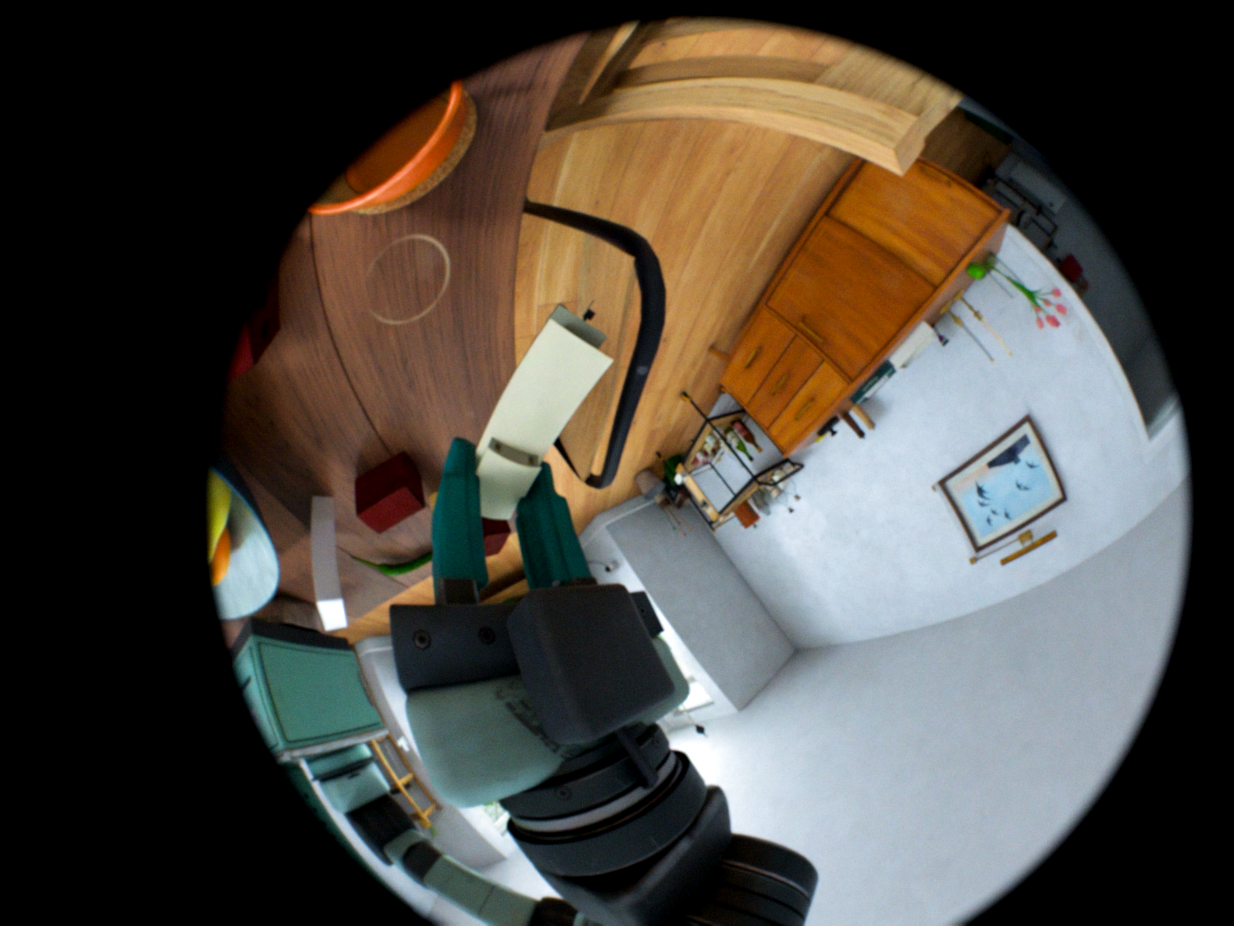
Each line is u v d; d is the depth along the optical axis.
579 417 0.373
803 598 2.349
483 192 0.062
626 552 2.563
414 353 0.129
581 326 0.097
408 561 0.299
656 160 0.387
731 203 0.652
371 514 0.152
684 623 2.449
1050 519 0.656
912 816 0.391
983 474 0.943
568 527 0.115
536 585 0.107
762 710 1.994
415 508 0.203
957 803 0.297
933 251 0.467
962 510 1.096
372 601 0.264
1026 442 0.691
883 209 0.484
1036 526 0.737
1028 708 0.364
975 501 1.020
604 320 0.236
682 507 2.987
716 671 2.327
